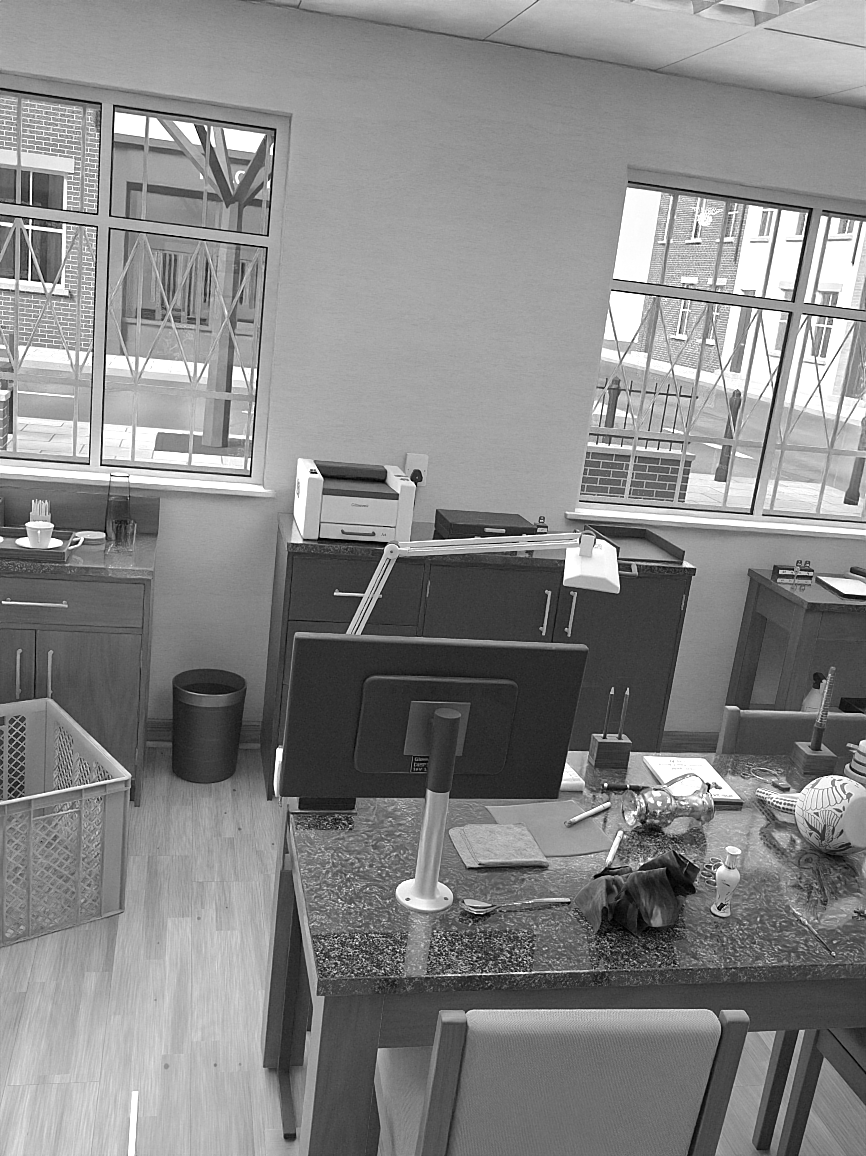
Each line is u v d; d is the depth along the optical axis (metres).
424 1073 1.796
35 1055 2.395
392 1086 1.762
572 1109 1.452
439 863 1.785
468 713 1.787
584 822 2.133
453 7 3.142
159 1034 2.505
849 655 4.490
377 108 3.528
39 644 3.301
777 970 1.738
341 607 3.518
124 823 2.884
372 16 3.373
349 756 1.795
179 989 2.666
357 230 3.622
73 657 3.333
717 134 3.778
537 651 1.788
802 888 1.983
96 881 2.880
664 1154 1.507
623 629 3.750
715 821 2.206
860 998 1.813
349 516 3.472
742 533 4.231
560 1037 1.403
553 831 2.083
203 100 3.435
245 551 3.848
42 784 3.332
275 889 2.355
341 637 1.715
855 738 2.668
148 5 3.313
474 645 1.763
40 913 2.801
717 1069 1.466
